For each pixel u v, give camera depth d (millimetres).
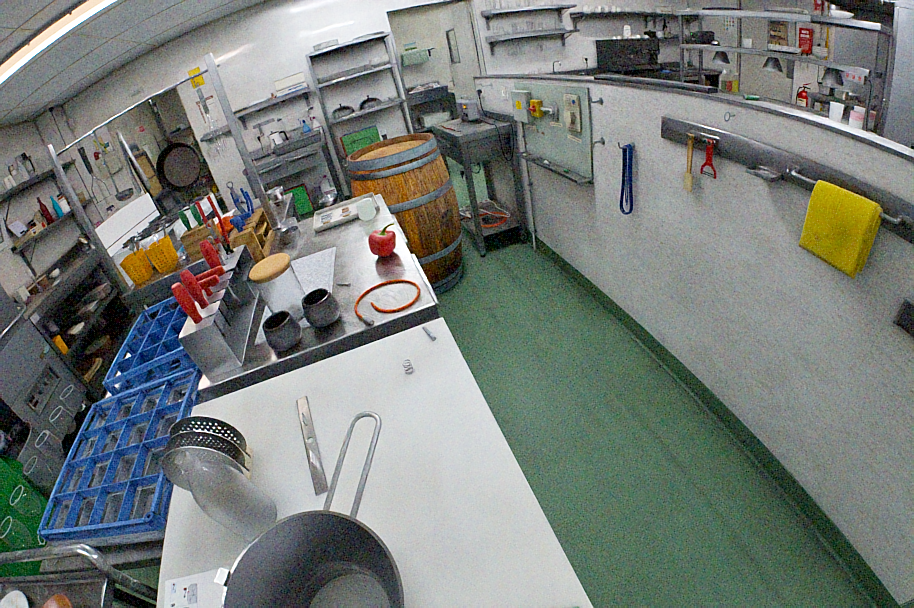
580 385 1648
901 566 479
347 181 3851
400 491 485
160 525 586
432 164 2014
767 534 912
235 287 975
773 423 1023
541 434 1494
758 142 787
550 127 1841
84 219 1147
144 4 1637
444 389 621
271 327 805
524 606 338
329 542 372
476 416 565
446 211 2153
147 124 4879
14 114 1804
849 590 630
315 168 4038
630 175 1383
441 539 421
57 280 2204
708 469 1176
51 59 1474
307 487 511
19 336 1518
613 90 1288
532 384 1716
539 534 402
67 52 1557
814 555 781
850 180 564
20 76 1340
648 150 1254
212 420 497
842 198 565
